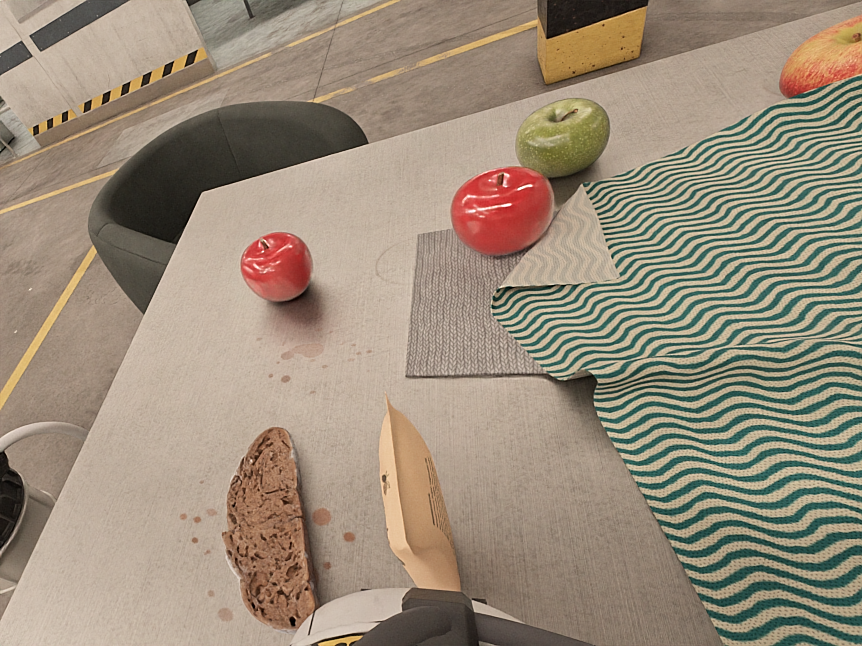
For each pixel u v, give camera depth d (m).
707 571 0.268
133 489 0.494
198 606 0.385
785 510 0.270
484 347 0.415
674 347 0.346
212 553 0.409
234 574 0.389
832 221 0.353
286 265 0.514
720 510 0.282
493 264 0.468
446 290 0.474
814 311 0.322
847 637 0.232
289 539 0.374
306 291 0.570
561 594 0.291
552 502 0.323
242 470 0.435
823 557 0.252
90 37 4.344
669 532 0.286
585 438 0.339
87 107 4.938
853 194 0.359
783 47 0.485
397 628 0.072
